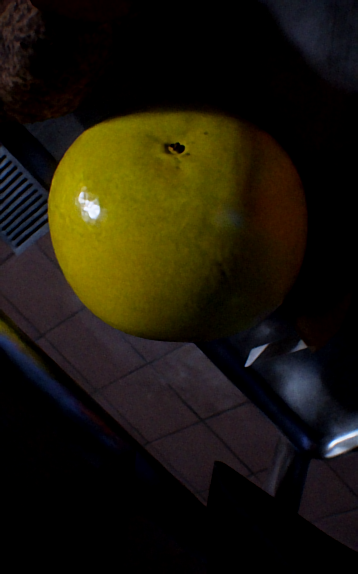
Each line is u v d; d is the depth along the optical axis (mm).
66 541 82
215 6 314
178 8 320
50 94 283
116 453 347
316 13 301
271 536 92
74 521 89
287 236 283
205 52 328
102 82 322
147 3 305
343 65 309
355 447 423
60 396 338
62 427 342
